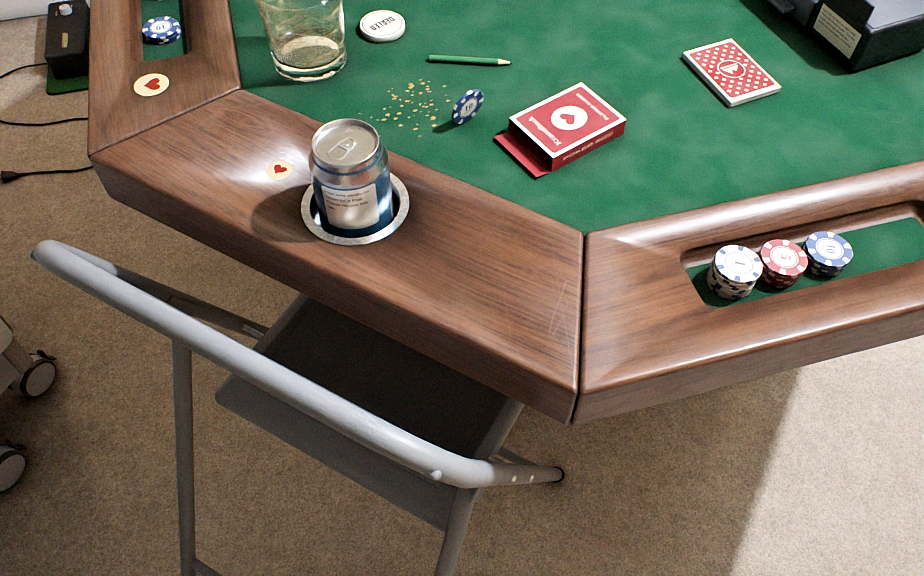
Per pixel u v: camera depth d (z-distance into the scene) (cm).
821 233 67.0
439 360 65.0
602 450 136.5
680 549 126.3
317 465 133.9
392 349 97.6
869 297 63.1
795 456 136.4
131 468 133.1
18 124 183.8
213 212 67.5
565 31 85.6
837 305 62.6
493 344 59.9
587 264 64.8
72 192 171.3
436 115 77.0
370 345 97.9
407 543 126.1
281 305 154.0
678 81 80.8
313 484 131.9
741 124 76.9
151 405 140.3
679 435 138.4
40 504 129.0
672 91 79.8
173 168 70.6
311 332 99.0
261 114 75.2
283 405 92.8
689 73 81.6
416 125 76.1
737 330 61.0
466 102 73.8
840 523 129.3
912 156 74.6
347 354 97.1
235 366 55.8
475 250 65.4
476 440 90.5
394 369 95.9
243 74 80.3
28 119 185.2
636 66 82.2
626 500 131.1
